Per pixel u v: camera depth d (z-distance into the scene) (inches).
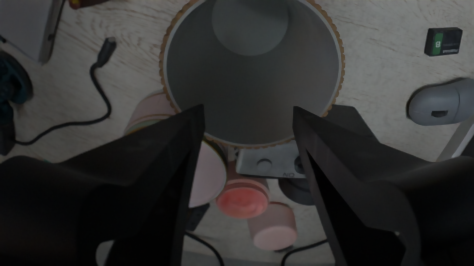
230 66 8.40
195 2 4.79
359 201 1.99
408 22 12.20
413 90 13.25
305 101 7.00
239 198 9.08
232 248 11.17
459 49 13.90
